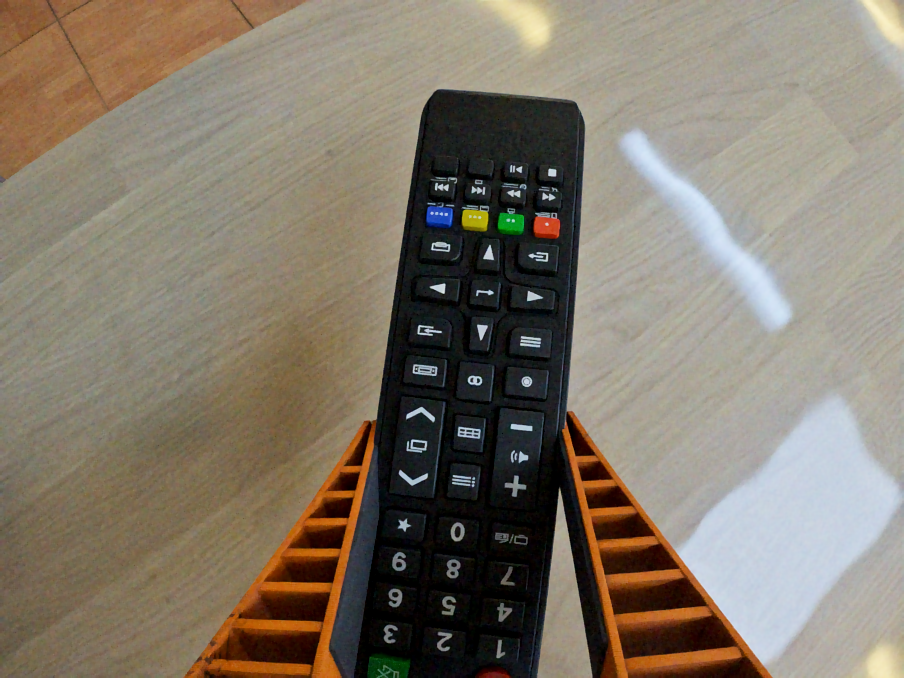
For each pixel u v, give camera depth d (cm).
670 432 21.9
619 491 10.8
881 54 28.2
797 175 25.3
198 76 24.1
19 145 107.4
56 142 108.1
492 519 12.3
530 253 13.2
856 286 24.2
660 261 23.6
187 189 22.8
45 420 20.2
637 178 24.5
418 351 13.1
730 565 20.8
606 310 22.9
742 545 21.0
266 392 21.1
